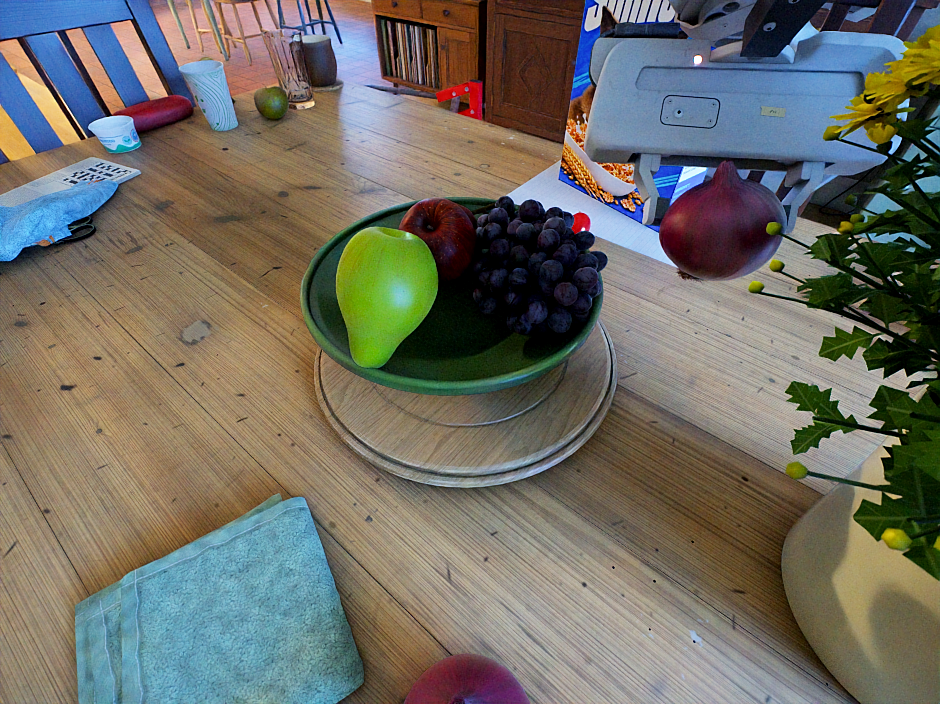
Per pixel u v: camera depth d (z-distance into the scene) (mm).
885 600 229
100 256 597
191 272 573
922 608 210
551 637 298
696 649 293
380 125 912
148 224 652
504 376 308
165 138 869
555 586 319
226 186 732
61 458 389
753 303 532
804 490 369
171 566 313
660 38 303
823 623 275
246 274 570
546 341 357
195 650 279
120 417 419
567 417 388
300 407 427
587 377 419
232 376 453
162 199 703
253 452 393
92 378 451
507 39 2249
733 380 450
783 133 286
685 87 294
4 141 2731
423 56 2738
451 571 326
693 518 353
